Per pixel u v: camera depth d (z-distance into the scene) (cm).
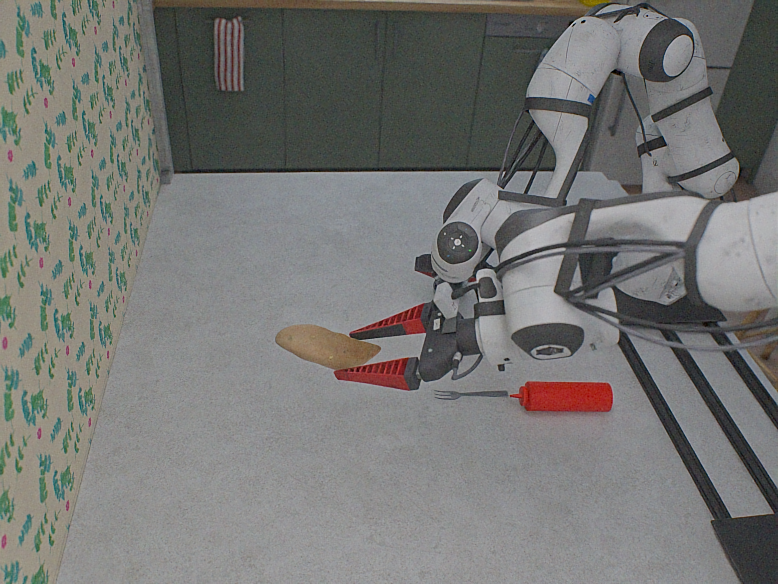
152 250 163.9
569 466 120.2
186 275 157.0
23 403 89.0
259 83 309.3
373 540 106.7
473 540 107.7
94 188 124.7
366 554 104.7
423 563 104.0
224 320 145.5
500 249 85.8
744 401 135.2
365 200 187.8
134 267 155.3
